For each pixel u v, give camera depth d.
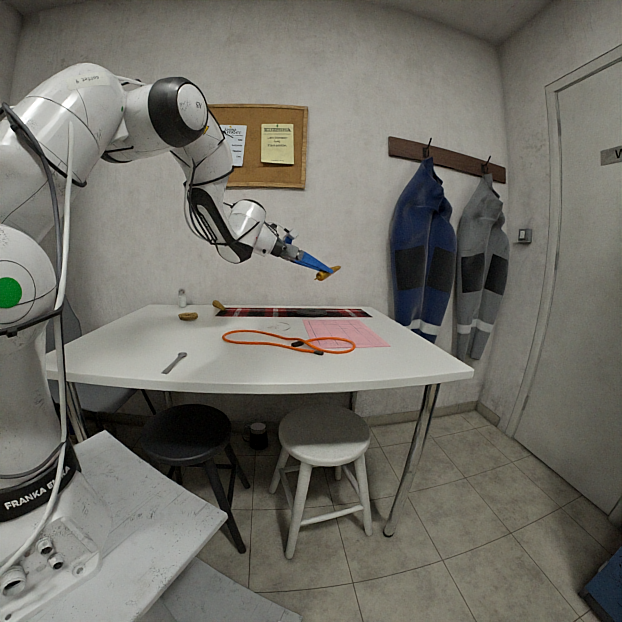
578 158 0.791
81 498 0.210
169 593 0.486
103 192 1.013
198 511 0.295
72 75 0.173
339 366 0.580
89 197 1.006
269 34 0.939
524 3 0.712
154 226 1.087
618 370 0.672
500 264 1.200
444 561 0.610
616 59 0.508
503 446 1.143
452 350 1.410
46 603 0.128
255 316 1.005
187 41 0.897
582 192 0.805
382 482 1.011
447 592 0.506
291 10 0.914
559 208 0.938
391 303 1.300
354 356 0.640
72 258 1.053
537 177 1.029
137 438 1.169
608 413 0.688
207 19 0.878
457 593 0.497
